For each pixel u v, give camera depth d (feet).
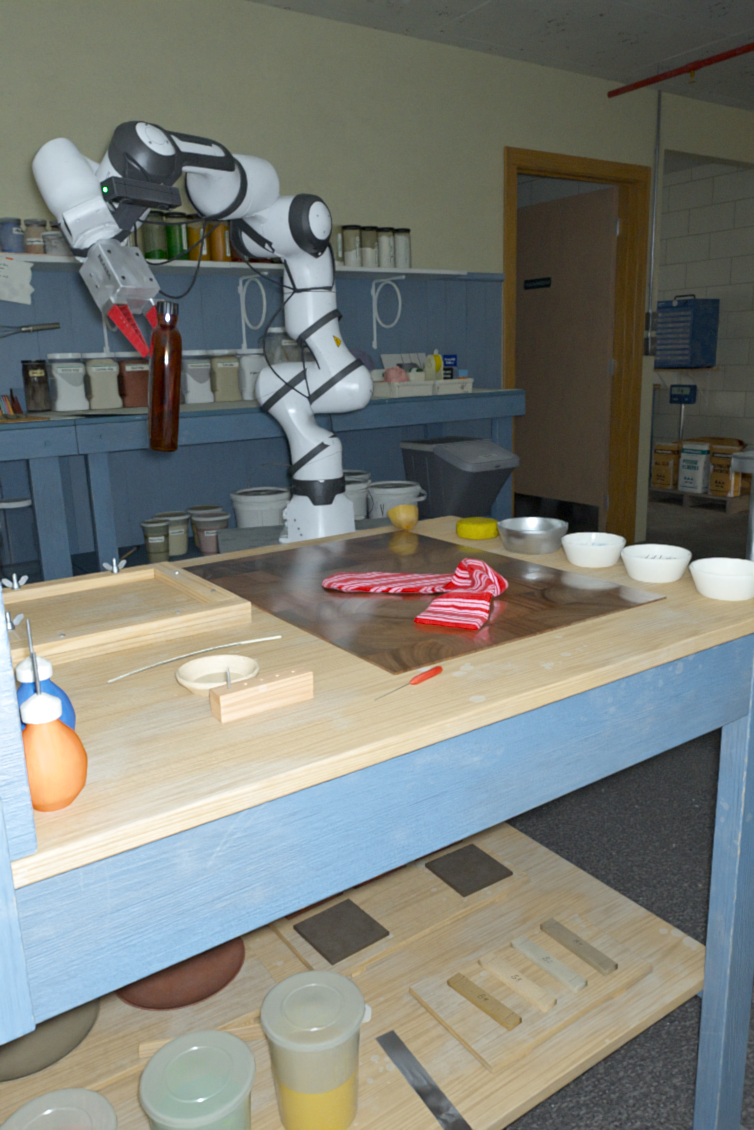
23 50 9.475
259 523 10.419
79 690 2.701
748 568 3.579
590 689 2.886
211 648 2.973
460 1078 3.434
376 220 12.390
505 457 11.543
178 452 11.316
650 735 3.131
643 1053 4.749
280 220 5.355
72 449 8.627
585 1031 3.650
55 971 1.975
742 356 21.446
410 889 4.525
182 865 2.114
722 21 11.945
